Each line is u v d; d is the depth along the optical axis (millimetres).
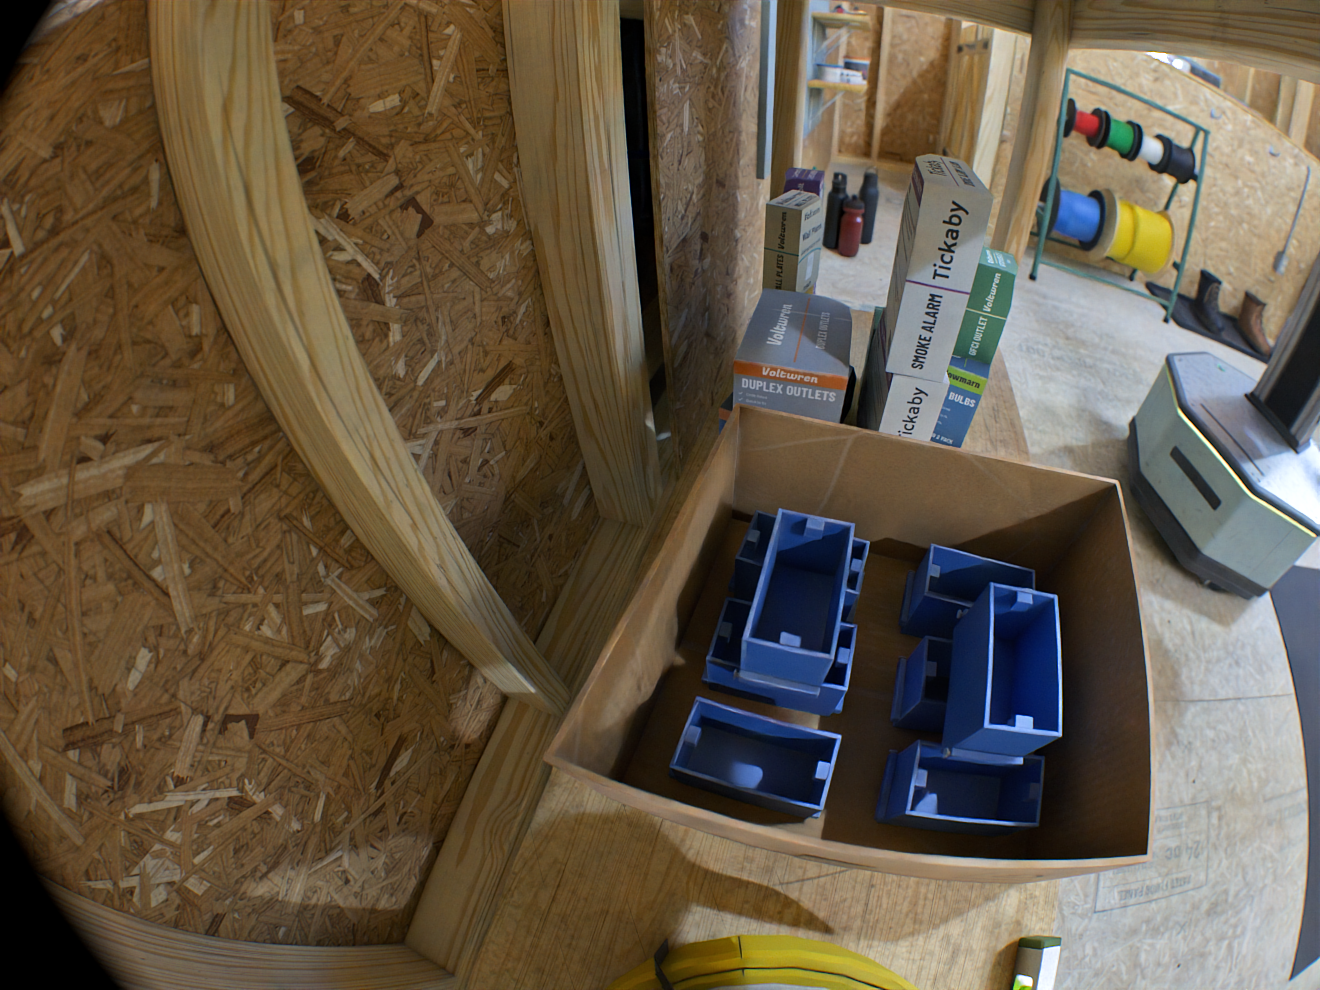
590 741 246
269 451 216
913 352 403
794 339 496
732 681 357
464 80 285
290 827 200
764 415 397
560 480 609
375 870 280
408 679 361
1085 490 347
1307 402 508
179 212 121
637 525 734
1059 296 1484
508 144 366
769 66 769
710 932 245
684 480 561
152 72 62
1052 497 363
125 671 102
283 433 228
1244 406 638
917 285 362
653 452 706
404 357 322
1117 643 266
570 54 308
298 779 221
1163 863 338
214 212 117
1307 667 466
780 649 273
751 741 351
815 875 278
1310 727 379
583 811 310
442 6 227
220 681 172
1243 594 578
